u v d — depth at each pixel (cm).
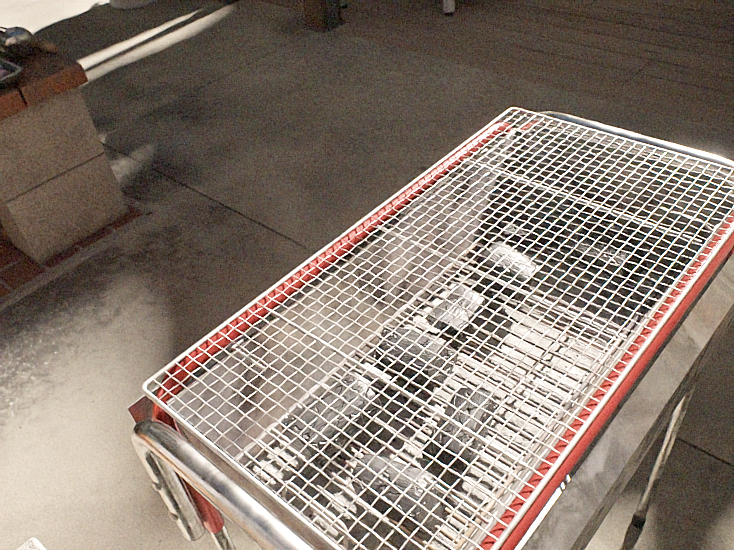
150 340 156.8
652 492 105.7
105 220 190.0
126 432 137.4
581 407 53.9
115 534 120.6
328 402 59.2
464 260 77.5
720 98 214.7
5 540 121.8
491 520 44.3
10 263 182.2
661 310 55.7
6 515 125.6
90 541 120.0
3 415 143.7
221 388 58.6
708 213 72.4
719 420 127.3
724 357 138.4
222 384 58.6
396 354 63.9
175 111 244.4
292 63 267.0
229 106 243.6
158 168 215.2
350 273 62.1
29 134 164.2
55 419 141.6
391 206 70.0
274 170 208.1
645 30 258.0
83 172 179.0
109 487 128.0
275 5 318.3
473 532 55.1
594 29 263.1
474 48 260.0
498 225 81.9
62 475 131.0
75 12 335.1
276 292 61.4
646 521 113.8
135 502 125.1
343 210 188.9
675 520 113.5
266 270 172.2
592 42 254.4
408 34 275.9
